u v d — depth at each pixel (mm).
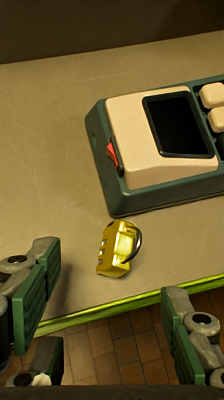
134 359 861
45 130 261
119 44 293
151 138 212
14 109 266
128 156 207
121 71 286
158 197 223
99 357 857
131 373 850
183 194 229
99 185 247
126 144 210
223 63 295
